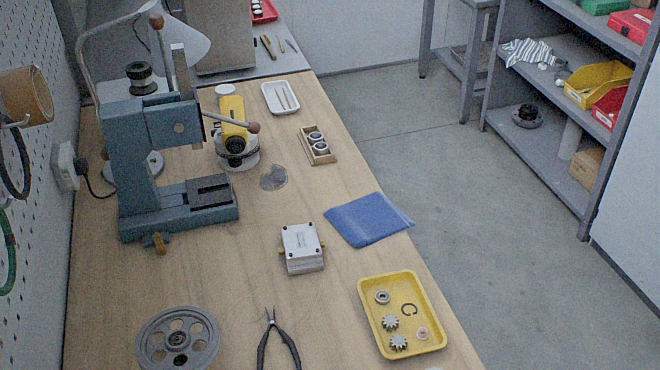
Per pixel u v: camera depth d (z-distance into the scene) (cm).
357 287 117.2
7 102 91.2
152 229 131.5
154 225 131.0
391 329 110.6
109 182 148.3
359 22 349.3
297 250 123.0
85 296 120.0
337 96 346.2
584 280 230.7
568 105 239.6
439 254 243.3
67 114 159.1
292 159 155.7
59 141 143.2
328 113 173.4
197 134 123.5
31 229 99.2
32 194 103.7
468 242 248.5
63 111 154.8
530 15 279.9
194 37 131.3
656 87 191.4
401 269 124.1
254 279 122.7
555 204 266.5
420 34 366.9
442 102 338.4
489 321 216.1
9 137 97.3
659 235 203.1
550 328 213.1
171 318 107.4
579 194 253.4
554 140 285.6
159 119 118.7
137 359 99.7
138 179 126.5
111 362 107.5
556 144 283.0
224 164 152.2
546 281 230.7
